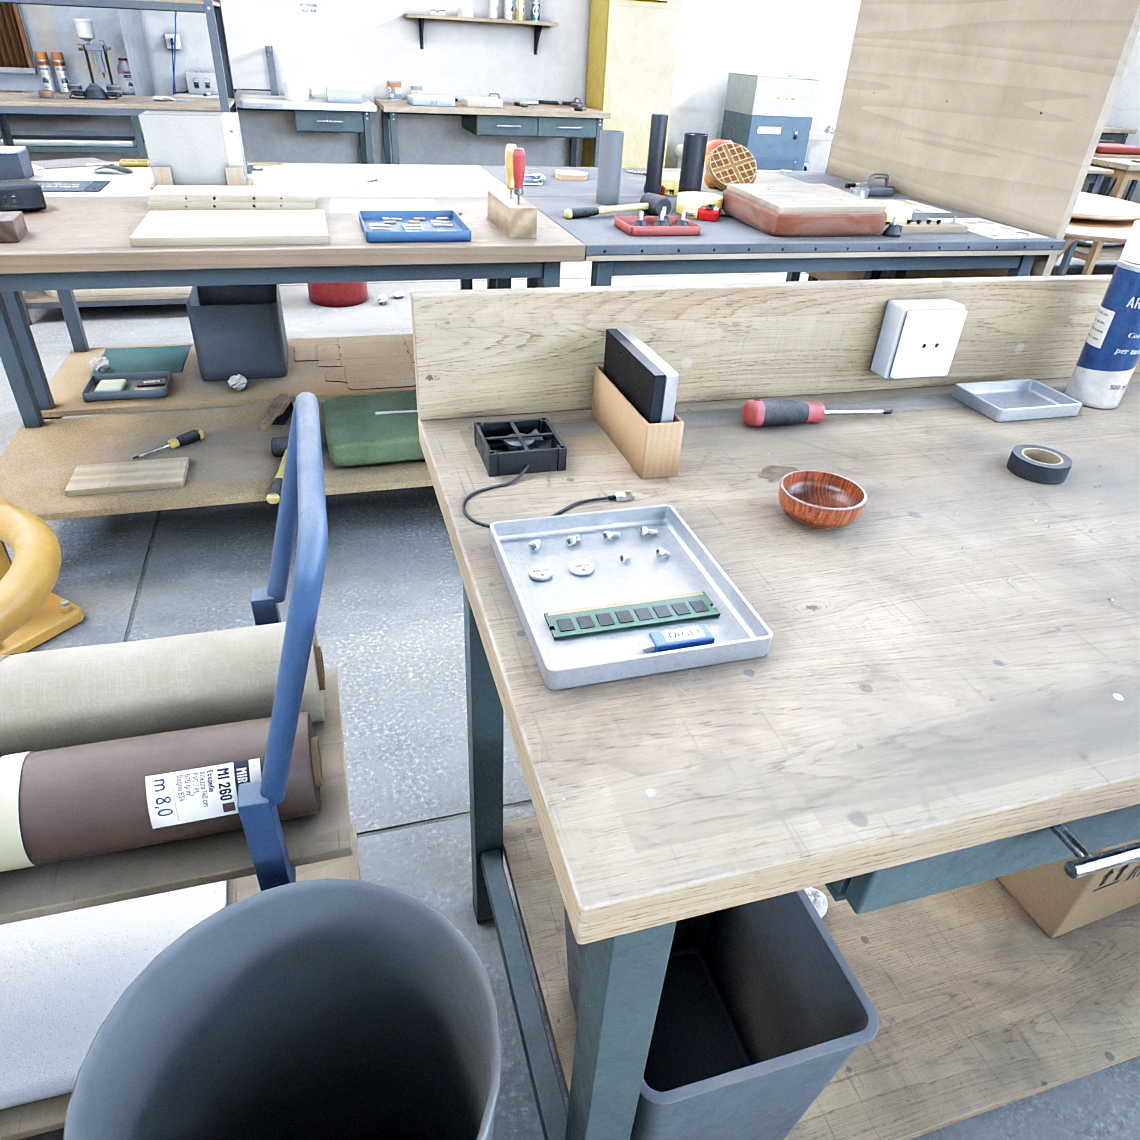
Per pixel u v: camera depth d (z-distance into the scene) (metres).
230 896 1.217
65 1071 0.990
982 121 2.593
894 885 0.577
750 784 0.481
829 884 0.614
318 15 5.525
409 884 1.421
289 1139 0.982
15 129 5.399
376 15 5.617
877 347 1.015
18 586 1.441
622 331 0.873
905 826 0.460
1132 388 1.120
